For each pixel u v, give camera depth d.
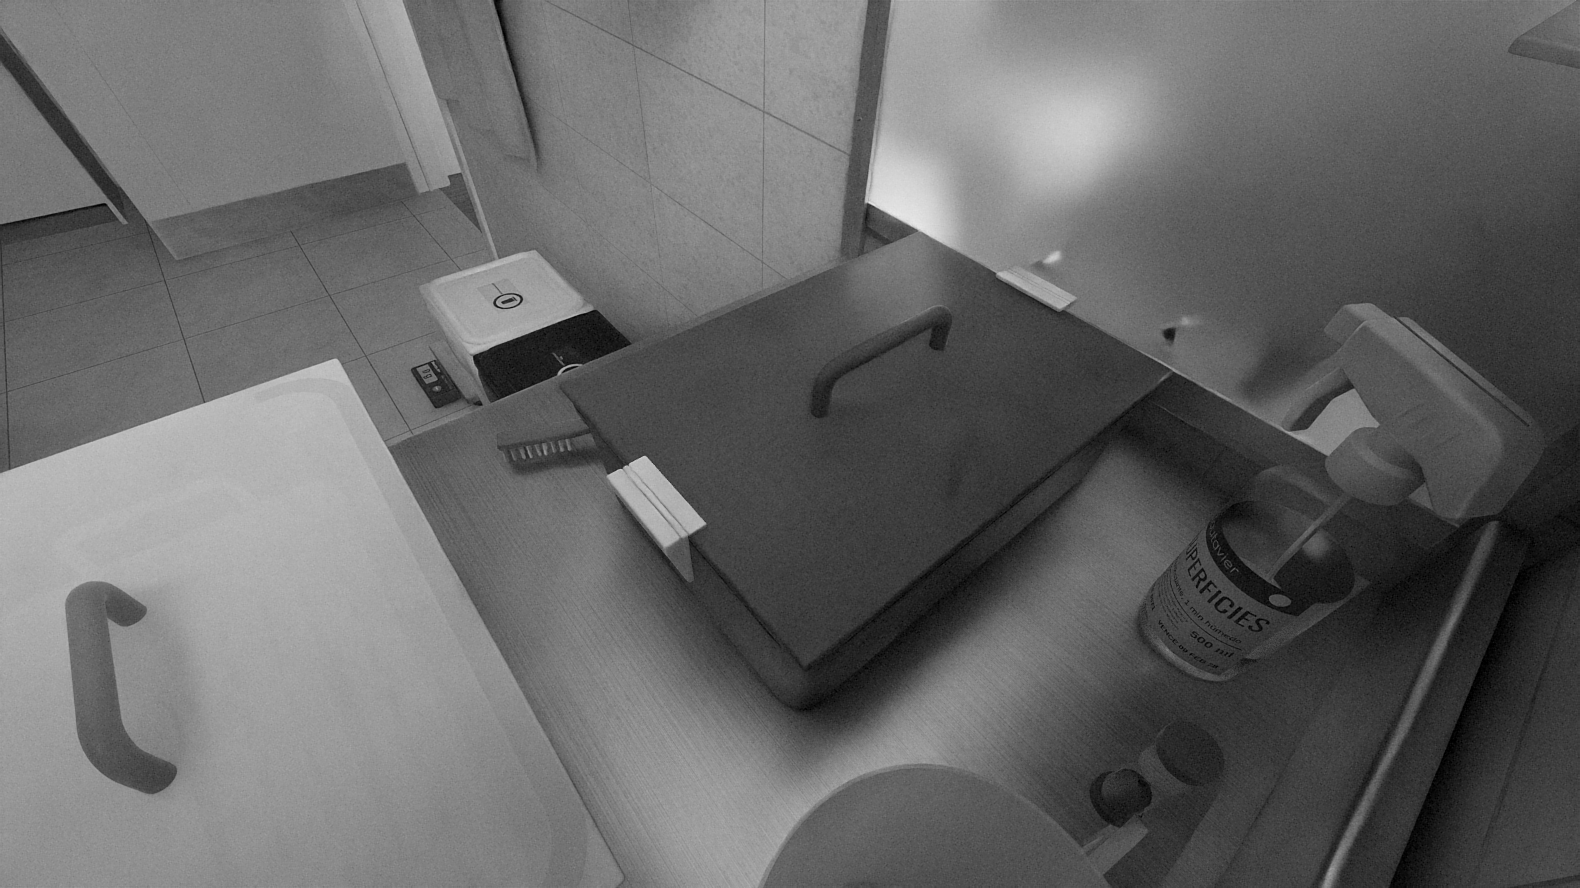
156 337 1.915
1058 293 0.483
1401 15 0.320
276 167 2.222
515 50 1.213
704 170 0.898
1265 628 0.337
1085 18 0.430
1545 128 0.301
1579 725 0.254
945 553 0.320
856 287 0.482
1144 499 0.493
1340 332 0.293
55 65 1.770
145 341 1.900
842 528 0.327
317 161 2.291
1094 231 0.491
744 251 0.913
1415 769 0.276
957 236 0.594
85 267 2.142
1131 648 0.406
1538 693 0.291
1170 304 0.472
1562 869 0.211
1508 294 0.335
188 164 2.067
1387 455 0.276
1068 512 0.480
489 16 1.181
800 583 0.303
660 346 0.421
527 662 0.379
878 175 0.635
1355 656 0.400
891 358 0.425
